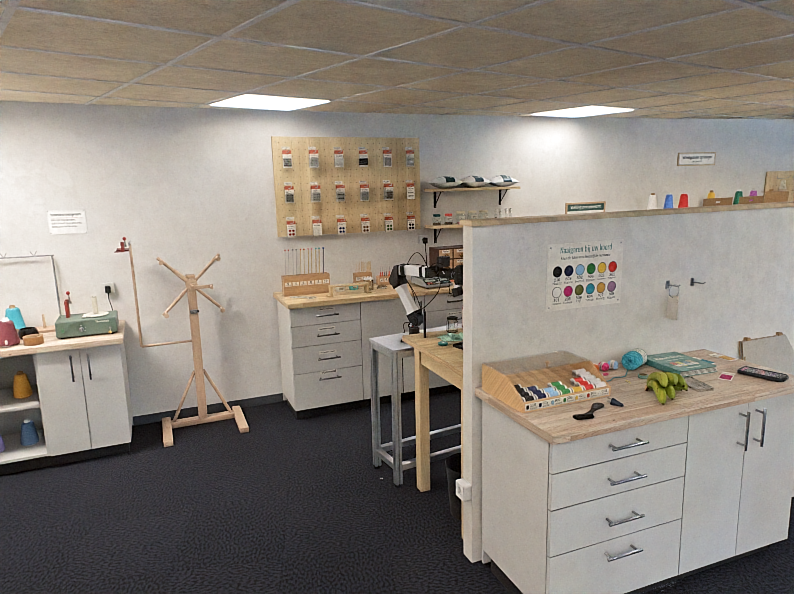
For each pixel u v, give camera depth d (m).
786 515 2.746
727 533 2.609
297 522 3.123
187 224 4.317
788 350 3.318
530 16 1.975
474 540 2.750
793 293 3.296
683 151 6.000
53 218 3.988
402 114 4.796
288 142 4.458
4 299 3.971
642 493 2.366
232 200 4.407
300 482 3.531
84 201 4.044
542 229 2.590
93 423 3.818
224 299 4.512
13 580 2.749
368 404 4.672
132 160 4.110
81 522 3.187
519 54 2.580
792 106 5.128
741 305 3.157
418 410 3.307
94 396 3.792
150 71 2.794
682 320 3.014
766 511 2.685
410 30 2.117
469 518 2.744
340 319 4.380
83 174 4.014
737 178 6.350
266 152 4.440
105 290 4.126
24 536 3.082
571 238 2.659
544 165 5.401
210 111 4.244
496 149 5.182
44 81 3.083
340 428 4.278
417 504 3.266
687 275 2.971
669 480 2.413
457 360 2.816
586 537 2.290
